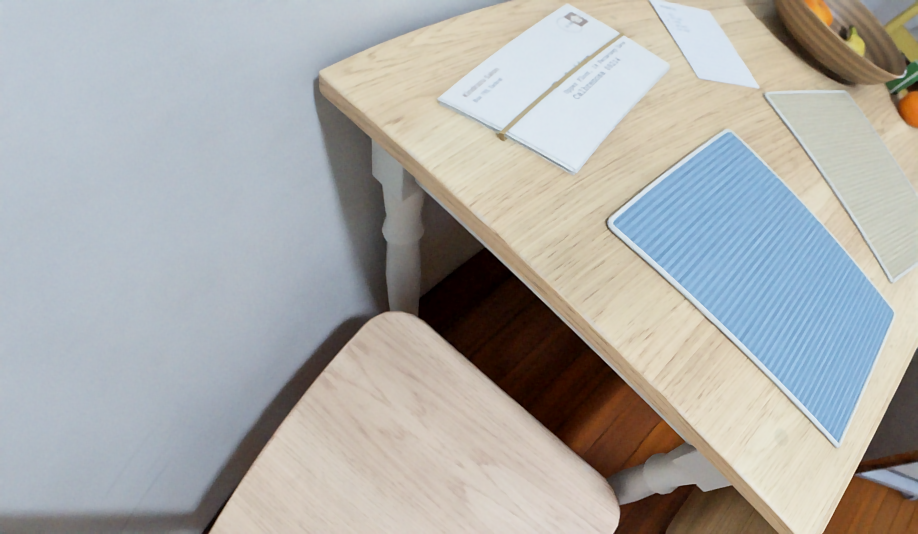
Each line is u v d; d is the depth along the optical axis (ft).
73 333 0.500
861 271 1.481
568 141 0.931
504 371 3.141
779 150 1.342
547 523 1.836
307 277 1.285
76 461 0.683
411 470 1.565
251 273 0.991
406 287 1.624
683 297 1.107
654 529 3.716
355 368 1.450
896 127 1.829
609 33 0.992
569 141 0.932
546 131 0.900
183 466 1.251
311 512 1.362
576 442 3.414
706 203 1.148
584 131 0.953
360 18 0.585
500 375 3.125
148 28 0.266
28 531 0.590
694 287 1.116
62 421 0.580
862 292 1.473
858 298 1.459
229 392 1.292
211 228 0.718
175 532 1.422
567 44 0.922
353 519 1.445
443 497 1.626
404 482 1.550
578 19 0.937
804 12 1.244
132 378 0.760
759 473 1.198
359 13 0.571
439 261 2.183
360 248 1.454
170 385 0.940
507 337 3.154
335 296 1.557
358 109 0.677
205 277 0.816
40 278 0.365
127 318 0.633
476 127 0.826
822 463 1.320
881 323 1.511
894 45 1.572
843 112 1.574
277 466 1.294
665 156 1.100
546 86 0.896
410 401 1.565
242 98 0.520
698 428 1.111
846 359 1.396
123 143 0.364
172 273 0.692
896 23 2.225
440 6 0.724
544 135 0.898
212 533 1.152
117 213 0.445
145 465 1.011
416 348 1.574
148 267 0.607
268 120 0.627
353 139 0.936
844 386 1.382
